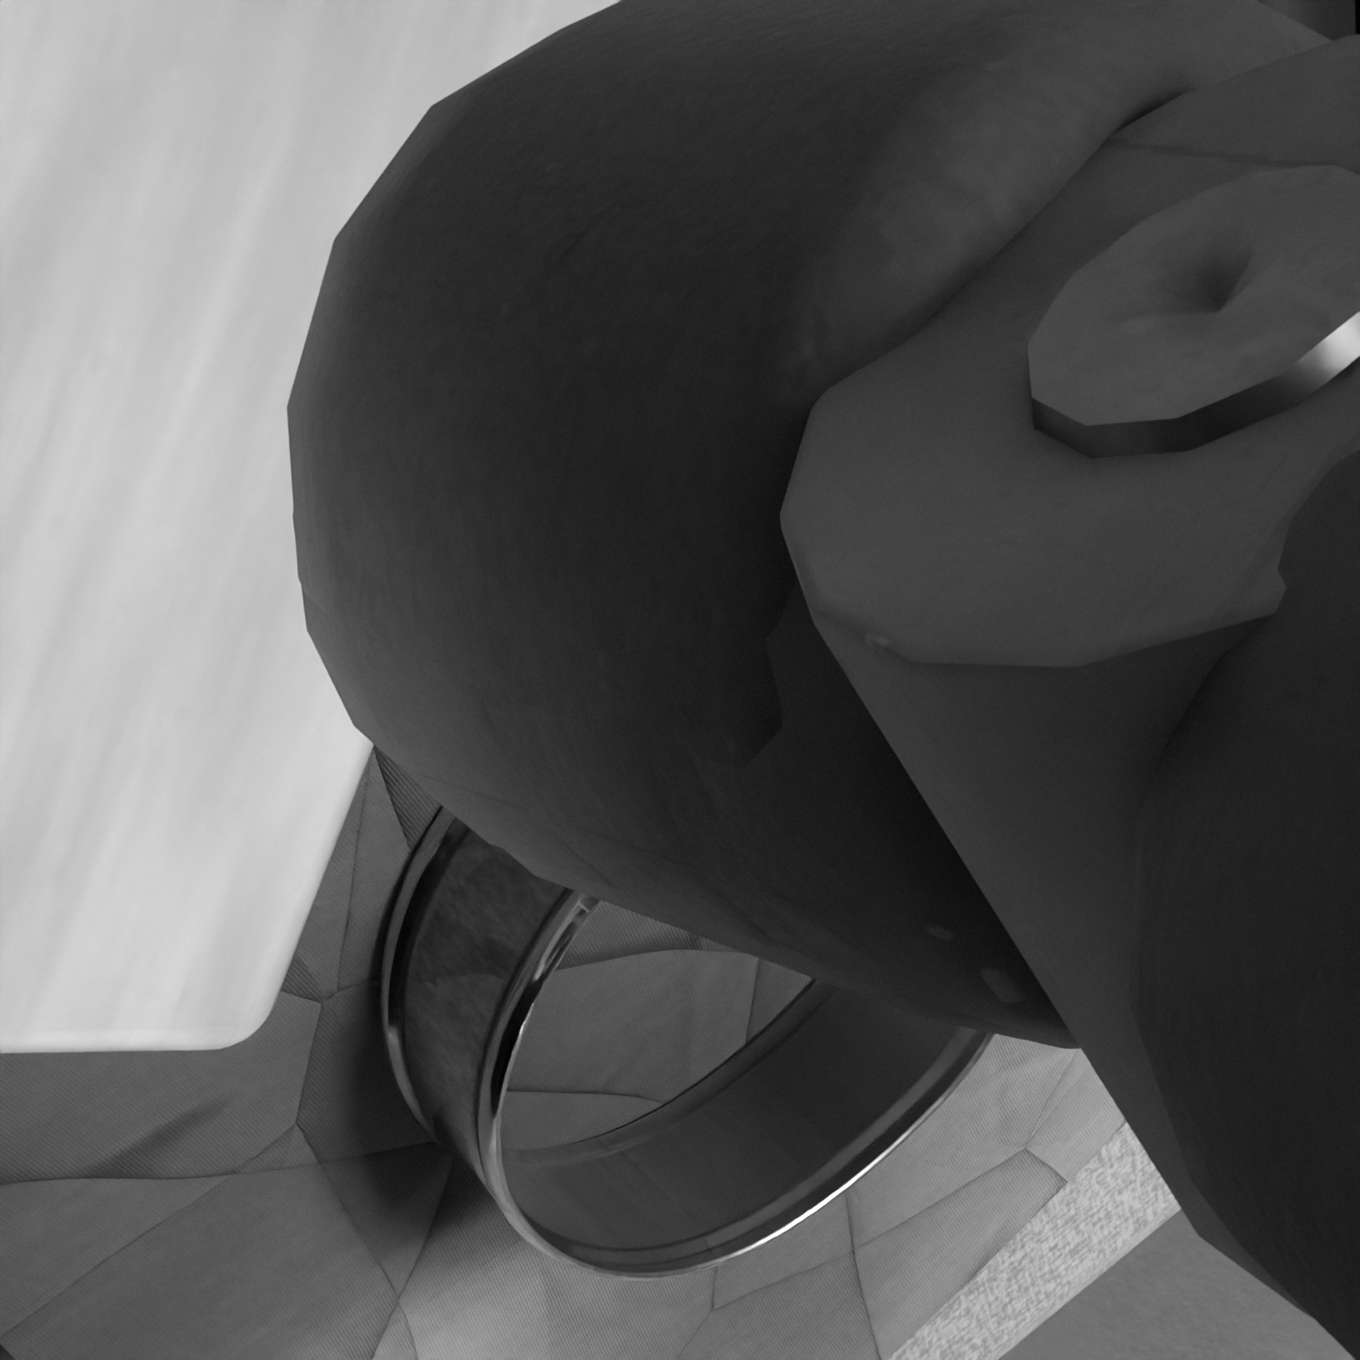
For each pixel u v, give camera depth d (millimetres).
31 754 162
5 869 165
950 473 54
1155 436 51
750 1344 342
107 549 159
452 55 157
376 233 70
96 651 161
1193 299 54
